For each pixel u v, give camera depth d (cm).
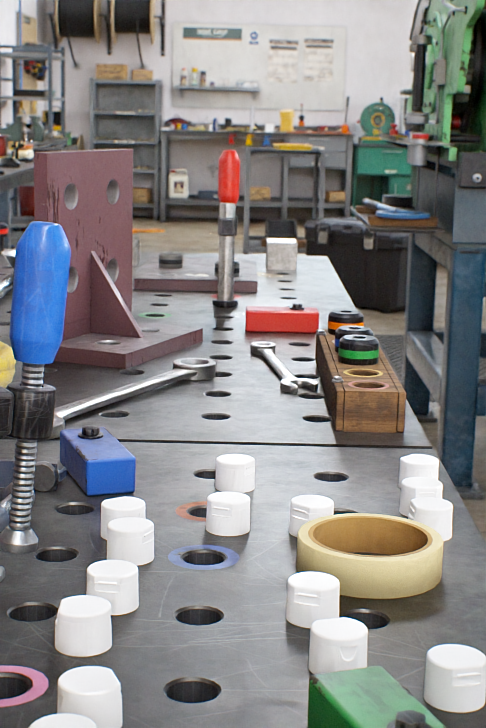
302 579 76.6
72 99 1305.7
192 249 1035.1
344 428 121.1
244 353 158.2
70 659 70.5
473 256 382.3
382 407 120.7
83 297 157.1
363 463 110.6
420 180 462.8
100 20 1274.4
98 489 99.4
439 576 83.0
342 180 1313.6
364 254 742.5
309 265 247.1
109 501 90.6
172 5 1287.7
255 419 125.1
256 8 1288.4
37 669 69.1
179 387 138.4
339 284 221.7
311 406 131.1
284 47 1294.3
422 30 456.3
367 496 101.3
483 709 65.8
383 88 1303.9
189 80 1300.6
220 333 171.5
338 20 1290.8
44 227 77.3
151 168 1299.8
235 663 70.5
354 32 1293.1
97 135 1306.9
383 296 737.3
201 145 1314.9
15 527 80.4
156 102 1255.4
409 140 400.4
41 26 1274.4
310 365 151.9
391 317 723.3
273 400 133.4
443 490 103.4
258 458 111.4
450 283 386.0
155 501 98.7
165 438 117.2
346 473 107.5
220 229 191.4
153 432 119.3
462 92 378.8
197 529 92.4
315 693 61.7
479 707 65.8
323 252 765.4
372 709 59.0
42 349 78.1
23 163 528.9
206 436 118.3
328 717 60.3
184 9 1288.5
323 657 68.7
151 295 203.7
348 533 88.2
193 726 63.2
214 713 64.6
